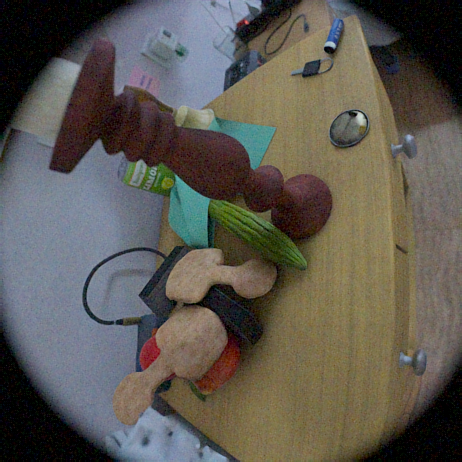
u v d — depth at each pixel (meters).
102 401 0.393
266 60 0.568
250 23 0.607
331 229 0.231
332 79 0.253
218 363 0.242
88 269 0.406
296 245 0.257
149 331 0.380
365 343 0.191
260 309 0.278
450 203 0.696
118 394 0.223
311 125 0.266
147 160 0.130
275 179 0.193
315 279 0.235
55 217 0.371
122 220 0.461
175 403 0.371
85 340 0.389
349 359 0.198
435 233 0.720
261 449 0.241
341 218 0.225
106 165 0.442
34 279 0.340
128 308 0.455
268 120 0.318
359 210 0.214
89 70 0.076
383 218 0.198
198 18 0.648
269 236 0.246
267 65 0.338
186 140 0.135
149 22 0.519
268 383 0.252
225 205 0.317
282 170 0.287
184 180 0.153
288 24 0.543
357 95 0.229
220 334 0.236
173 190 0.415
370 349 0.187
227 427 0.282
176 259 0.335
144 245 0.492
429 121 0.765
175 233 0.452
